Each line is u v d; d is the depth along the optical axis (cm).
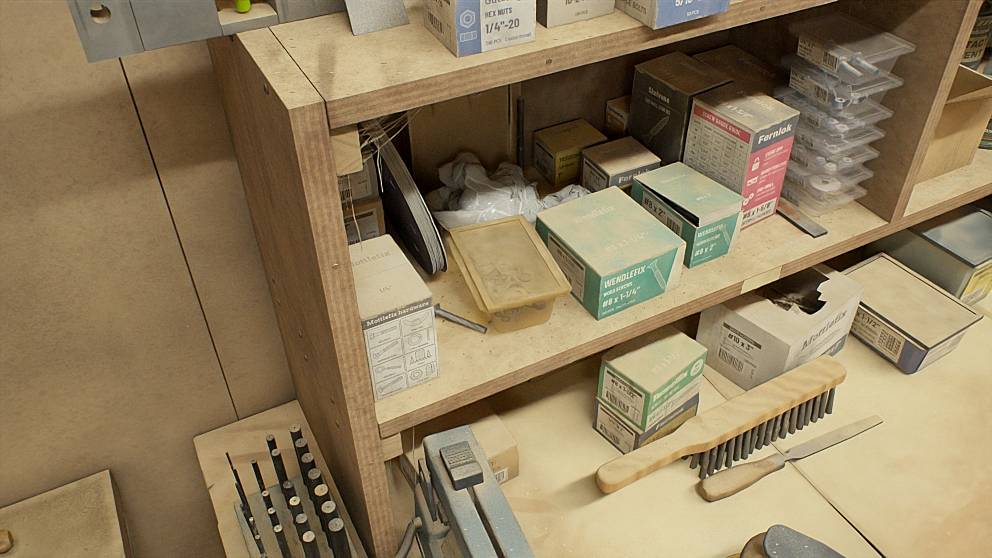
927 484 89.1
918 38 75.9
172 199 77.9
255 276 87.3
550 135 91.3
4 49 64.1
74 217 74.4
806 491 88.5
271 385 97.2
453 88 50.9
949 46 73.4
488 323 74.5
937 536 84.1
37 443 86.3
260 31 55.1
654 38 56.3
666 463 84.8
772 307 96.0
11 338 78.2
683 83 84.2
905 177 81.9
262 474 91.2
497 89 84.3
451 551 74.3
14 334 78.1
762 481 89.6
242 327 90.3
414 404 67.2
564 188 91.4
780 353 92.5
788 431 94.7
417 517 80.1
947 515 86.0
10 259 73.8
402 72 50.1
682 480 89.8
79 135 70.5
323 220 52.1
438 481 72.2
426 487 75.6
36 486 89.4
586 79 92.0
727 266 80.4
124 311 82.3
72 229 74.9
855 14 81.2
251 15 55.2
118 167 73.7
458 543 69.2
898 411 97.0
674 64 87.7
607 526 85.5
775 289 105.9
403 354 65.7
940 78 75.1
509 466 88.6
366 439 66.1
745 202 82.4
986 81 89.2
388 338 63.9
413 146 83.4
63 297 78.3
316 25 55.8
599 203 79.7
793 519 85.9
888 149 82.7
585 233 76.0
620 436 91.6
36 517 87.2
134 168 74.4
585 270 73.4
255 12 55.6
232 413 96.8
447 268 75.1
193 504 102.3
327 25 55.8
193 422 94.7
